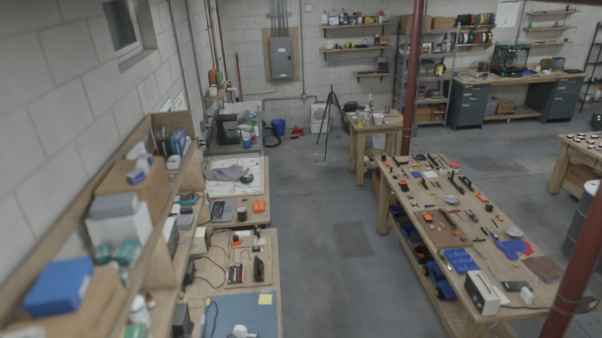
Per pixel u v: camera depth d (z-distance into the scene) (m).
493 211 2.822
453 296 2.771
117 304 1.158
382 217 3.912
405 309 3.119
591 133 4.312
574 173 4.331
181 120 2.337
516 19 6.328
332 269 3.590
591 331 2.842
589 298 1.732
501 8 6.222
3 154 1.068
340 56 6.386
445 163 3.559
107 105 1.767
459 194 3.058
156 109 2.510
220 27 5.664
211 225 2.725
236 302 2.171
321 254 3.792
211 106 4.771
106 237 1.414
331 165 5.552
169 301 1.683
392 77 6.631
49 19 1.347
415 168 3.499
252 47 6.201
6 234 1.055
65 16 1.455
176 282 1.742
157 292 1.736
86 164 1.530
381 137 5.870
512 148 5.769
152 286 1.731
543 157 5.450
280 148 6.194
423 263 3.163
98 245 1.432
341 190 4.896
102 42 1.765
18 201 1.116
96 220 1.369
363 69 6.523
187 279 2.293
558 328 1.804
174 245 1.969
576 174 4.304
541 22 6.386
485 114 6.623
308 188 4.984
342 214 4.406
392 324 2.992
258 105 5.758
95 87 1.660
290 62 6.248
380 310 3.123
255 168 3.664
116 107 1.870
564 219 4.105
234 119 4.037
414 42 3.311
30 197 1.169
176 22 3.253
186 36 3.612
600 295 3.144
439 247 2.465
